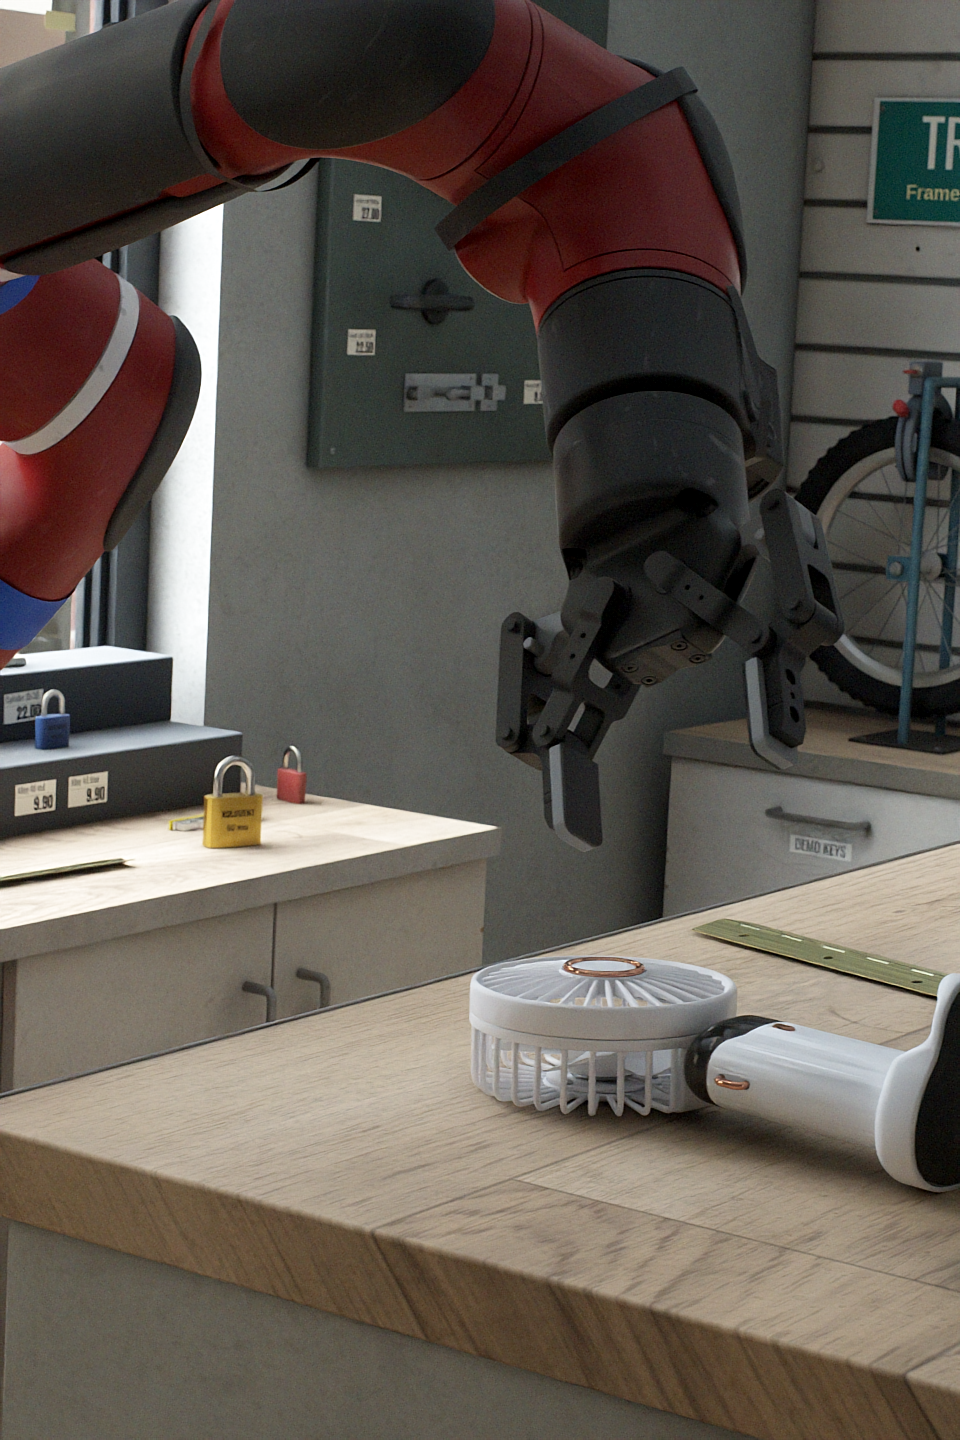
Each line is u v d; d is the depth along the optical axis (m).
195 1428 1.002
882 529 4.320
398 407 3.602
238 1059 1.142
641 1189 1.005
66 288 1.535
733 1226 0.971
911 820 3.924
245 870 2.905
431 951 3.142
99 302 1.548
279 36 1.221
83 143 1.309
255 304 3.404
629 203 1.241
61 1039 2.700
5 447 1.638
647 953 1.357
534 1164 1.027
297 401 3.483
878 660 4.158
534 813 3.974
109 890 2.783
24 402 1.542
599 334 1.217
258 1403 0.985
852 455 4.129
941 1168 1.013
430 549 3.723
